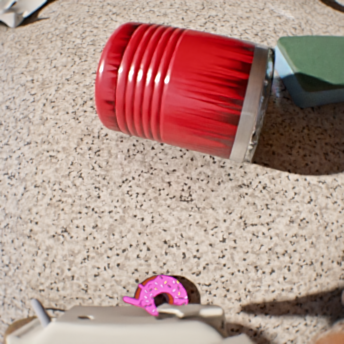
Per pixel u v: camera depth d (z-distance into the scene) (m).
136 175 0.247
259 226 0.227
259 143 0.256
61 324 0.072
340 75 0.248
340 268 0.210
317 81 0.244
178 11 0.331
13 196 0.243
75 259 0.221
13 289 0.210
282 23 0.323
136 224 0.231
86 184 0.245
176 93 0.188
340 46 0.265
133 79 0.191
